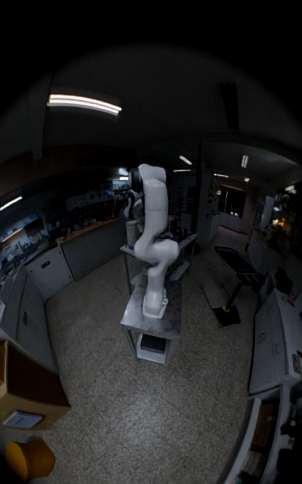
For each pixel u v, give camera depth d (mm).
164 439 526
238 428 422
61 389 758
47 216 2487
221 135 1082
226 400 673
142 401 798
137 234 1198
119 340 1285
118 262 2658
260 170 1659
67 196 2640
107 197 3852
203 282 2014
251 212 4356
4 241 1454
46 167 1165
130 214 733
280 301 721
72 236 1759
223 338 1189
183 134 1521
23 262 1192
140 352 1042
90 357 1100
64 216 2966
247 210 4496
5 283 545
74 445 376
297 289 674
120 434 556
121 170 2929
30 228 2108
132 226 1130
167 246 505
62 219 2982
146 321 652
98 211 3831
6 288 545
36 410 311
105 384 900
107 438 511
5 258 1571
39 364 642
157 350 976
